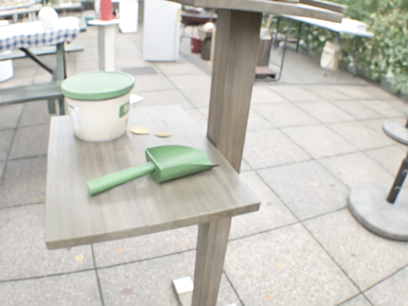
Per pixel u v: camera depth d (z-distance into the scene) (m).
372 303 1.122
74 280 1.138
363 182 1.816
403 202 1.611
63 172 0.497
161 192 0.477
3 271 1.101
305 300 1.148
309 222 1.562
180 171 0.481
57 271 1.161
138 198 0.460
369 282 1.222
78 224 0.400
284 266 1.303
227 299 1.143
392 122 2.758
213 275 0.824
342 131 2.599
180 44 5.160
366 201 1.623
